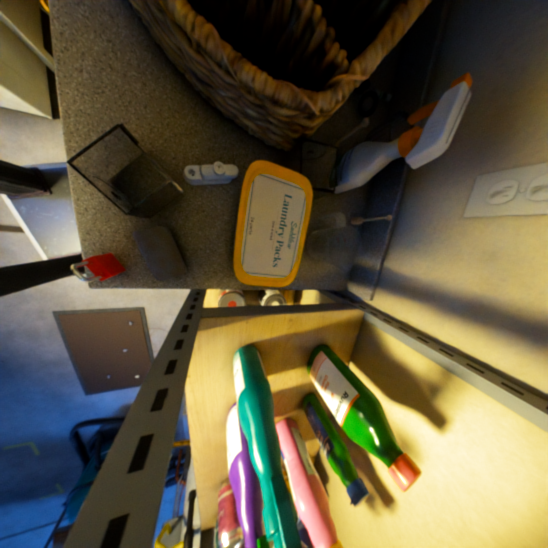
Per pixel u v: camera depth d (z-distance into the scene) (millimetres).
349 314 409
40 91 571
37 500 1137
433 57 271
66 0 159
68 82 182
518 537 181
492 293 224
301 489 309
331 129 329
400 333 342
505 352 209
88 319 934
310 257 408
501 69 206
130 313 1016
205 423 343
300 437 415
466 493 233
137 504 74
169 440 102
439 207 287
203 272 323
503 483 200
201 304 310
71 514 839
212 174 259
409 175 336
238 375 255
